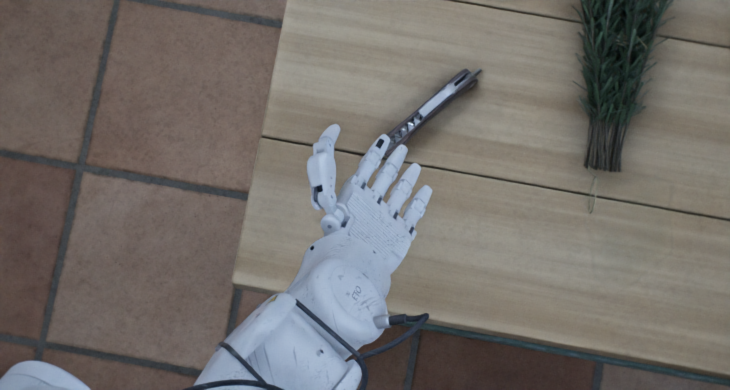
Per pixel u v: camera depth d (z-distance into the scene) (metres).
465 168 2.050
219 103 2.916
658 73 2.067
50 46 2.937
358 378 1.669
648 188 2.042
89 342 2.848
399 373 2.832
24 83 2.926
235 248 2.872
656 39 2.074
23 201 2.891
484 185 2.046
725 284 2.021
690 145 2.051
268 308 1.653
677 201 2.039
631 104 2.011
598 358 2.611
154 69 2.928
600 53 2.019
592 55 2.013
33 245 2.878
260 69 2.926
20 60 2.934
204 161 2.899
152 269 2.868
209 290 2.861
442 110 2.062
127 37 2.939
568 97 2.063
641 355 2.008
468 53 2.074
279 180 2.050
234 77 2.924
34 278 2.868
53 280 2.868
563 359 2.832
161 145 2.905
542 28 2.078
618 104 2.024
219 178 2.893
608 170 2.026
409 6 2.085
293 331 1.656
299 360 1.650
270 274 2.031
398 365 2.835
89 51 2.935
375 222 1.844
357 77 2.071
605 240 2.032
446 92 2.035
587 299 2.020
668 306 2.018
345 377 1.657
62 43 2.938
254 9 2.944
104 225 2.882
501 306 2.020
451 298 2.023
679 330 2.013
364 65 2.073
